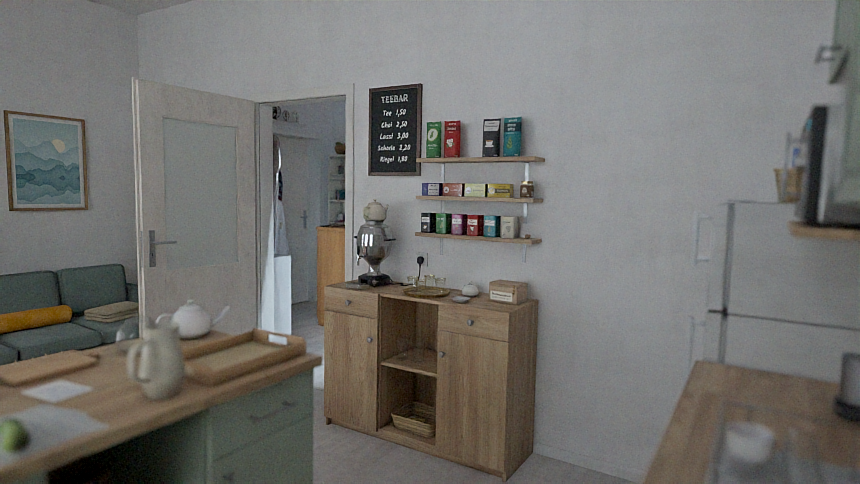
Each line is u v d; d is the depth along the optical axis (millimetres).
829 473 1108
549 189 2943
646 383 2747
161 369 1428
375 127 3506
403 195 3448
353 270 3707
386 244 3293
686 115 2570
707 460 1158
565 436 2991
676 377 2671
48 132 4270
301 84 3841
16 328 3764
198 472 1539
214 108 3762
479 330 2757
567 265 2919
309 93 3788
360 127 3592
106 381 1575
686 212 2597
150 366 1425
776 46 2370
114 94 4680
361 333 3167
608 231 2794
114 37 4653
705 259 1871
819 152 1232
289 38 3871
